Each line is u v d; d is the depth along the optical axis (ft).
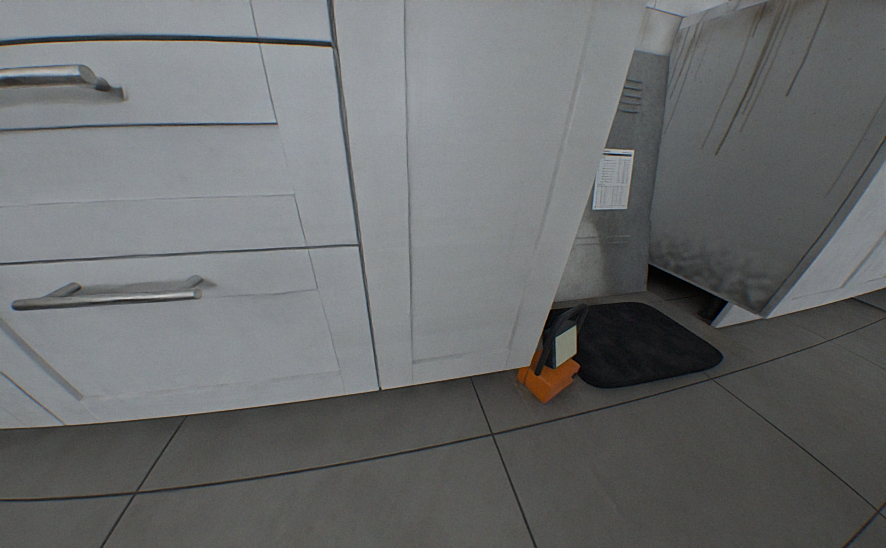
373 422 1.491
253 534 1.008
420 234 0.949
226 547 0.962
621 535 1.020
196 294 0.742
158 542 0.949
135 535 0.959
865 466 1.137
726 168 2.143
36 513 0.960
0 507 0.946
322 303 0.988
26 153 0.593
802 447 1.292
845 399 1.547
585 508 1.116
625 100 2.480
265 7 0.545
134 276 0.790
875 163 1.316
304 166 0.732
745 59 1.909
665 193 2.702
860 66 1.309
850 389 1.618
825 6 1.406
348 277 0.951
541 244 1.050
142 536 0.959
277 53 0.592
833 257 1.761
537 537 1.027
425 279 1.060
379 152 0.753
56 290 0.707
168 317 0.918
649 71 2.459
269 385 1.166
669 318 2.319
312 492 1.162
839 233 1.548
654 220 2.849
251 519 1.054
